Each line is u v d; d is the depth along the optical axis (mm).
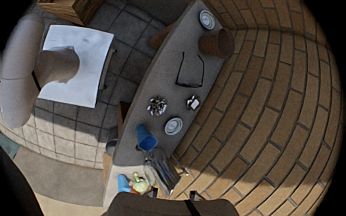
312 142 96
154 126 462
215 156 412
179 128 515
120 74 868
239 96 391
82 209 535
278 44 231
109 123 1019
